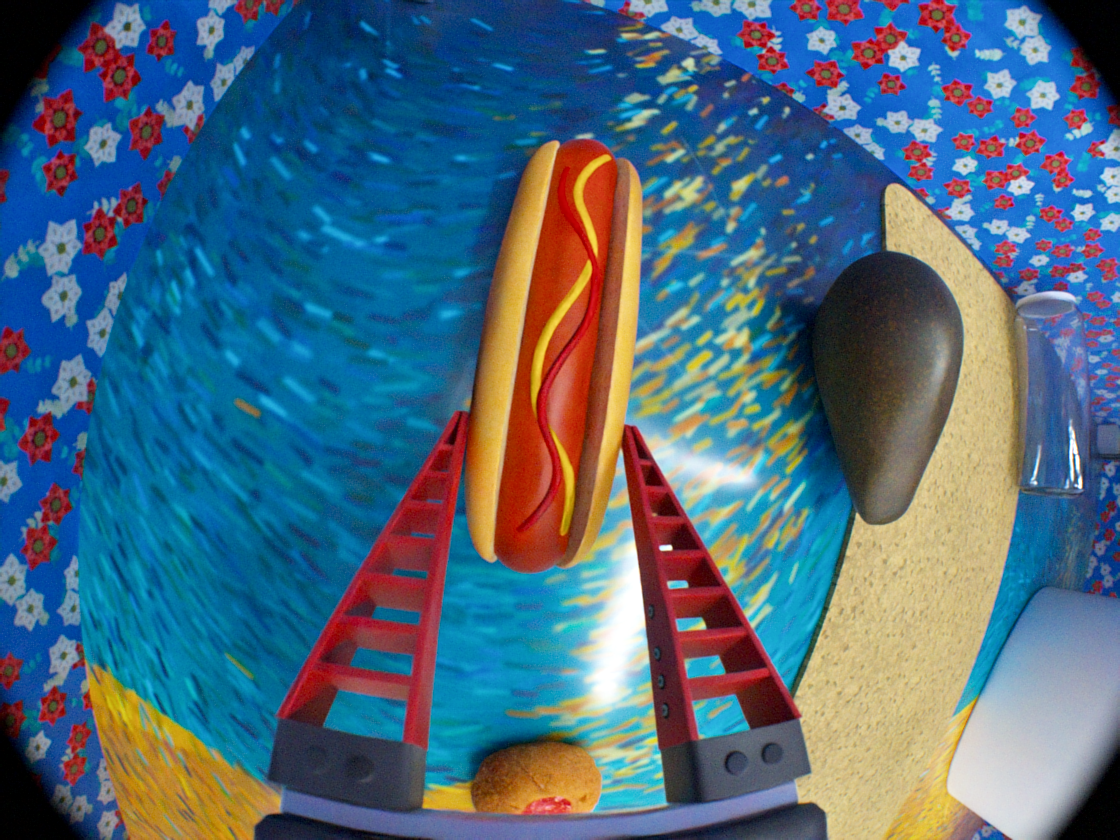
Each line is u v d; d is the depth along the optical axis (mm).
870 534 177
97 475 109
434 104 141
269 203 127
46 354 78
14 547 67
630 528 154
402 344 139
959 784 204
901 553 183
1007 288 232
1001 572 218
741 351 165
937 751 213
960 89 116
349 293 135
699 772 57
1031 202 147
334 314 133
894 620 183
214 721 116
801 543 171
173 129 102
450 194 142
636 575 155
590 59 155
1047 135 101
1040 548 248
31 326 68
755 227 169
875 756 186
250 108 123
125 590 110
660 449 157
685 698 68
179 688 113
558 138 151
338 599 132
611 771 152
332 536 132
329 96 131
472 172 144
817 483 173
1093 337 203
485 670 142
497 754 136
